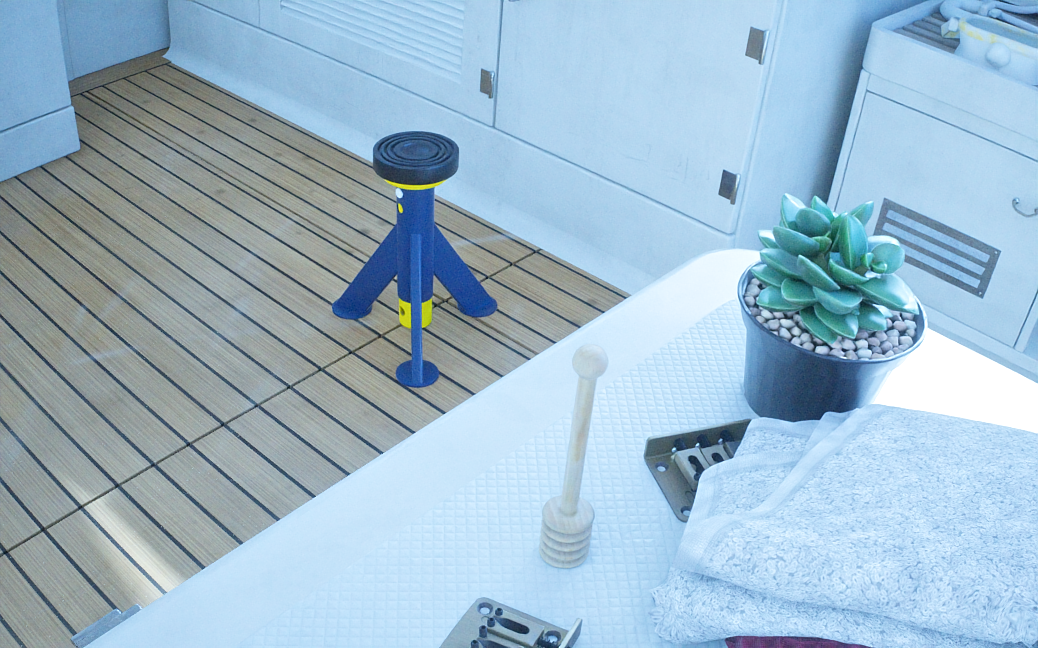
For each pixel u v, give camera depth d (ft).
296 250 5.443
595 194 5.378
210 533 3.869
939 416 1.406
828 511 1.194
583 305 5.301
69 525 3.796
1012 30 4.657
